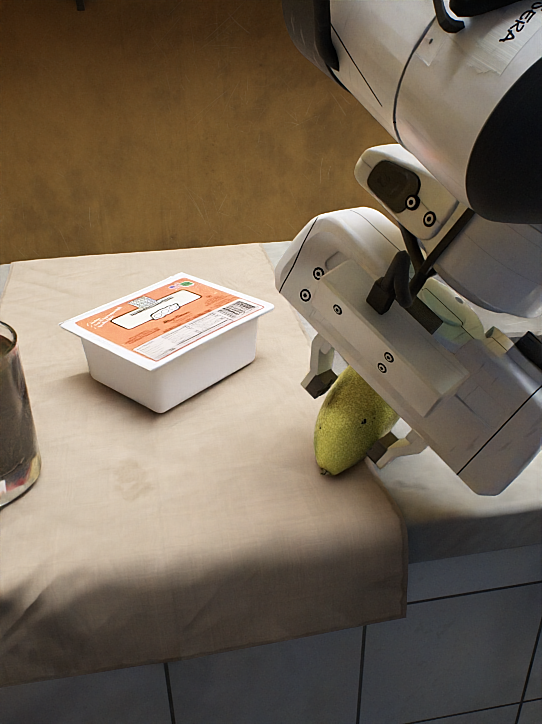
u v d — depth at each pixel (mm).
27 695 514
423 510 467
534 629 585
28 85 1553
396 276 346
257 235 1816
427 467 506
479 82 254
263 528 451
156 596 437
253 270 817
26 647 436
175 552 437
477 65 254
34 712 524
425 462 511
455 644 576
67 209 1698
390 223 460
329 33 304
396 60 281
